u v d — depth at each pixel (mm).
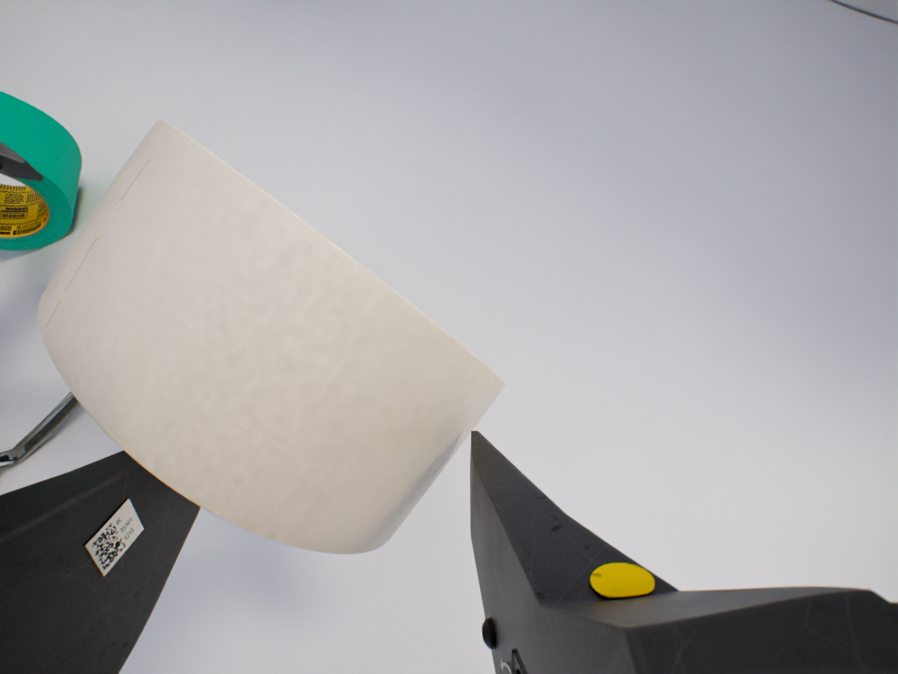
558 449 229
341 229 275
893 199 261
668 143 282
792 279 248
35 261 292
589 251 261
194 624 208
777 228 259
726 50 310
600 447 228
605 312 249
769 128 284
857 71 301
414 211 275
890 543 196
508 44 317
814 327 238
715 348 239
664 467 222
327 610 210
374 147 293
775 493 212
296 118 307
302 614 210
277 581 216
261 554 220
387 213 276
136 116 330
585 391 237
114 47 371
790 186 268
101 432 245
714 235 260
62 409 233
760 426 224
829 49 310
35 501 57
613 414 233
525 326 250
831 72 301
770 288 247
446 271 262
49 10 403
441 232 270
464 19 330
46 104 353
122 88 346
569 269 258
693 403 231
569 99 296
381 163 288
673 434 227
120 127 328
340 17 343
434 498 226
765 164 274
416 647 203
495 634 71
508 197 274
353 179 286
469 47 318
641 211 267
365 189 283
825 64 304
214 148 306
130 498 72
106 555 65
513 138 288
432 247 267
